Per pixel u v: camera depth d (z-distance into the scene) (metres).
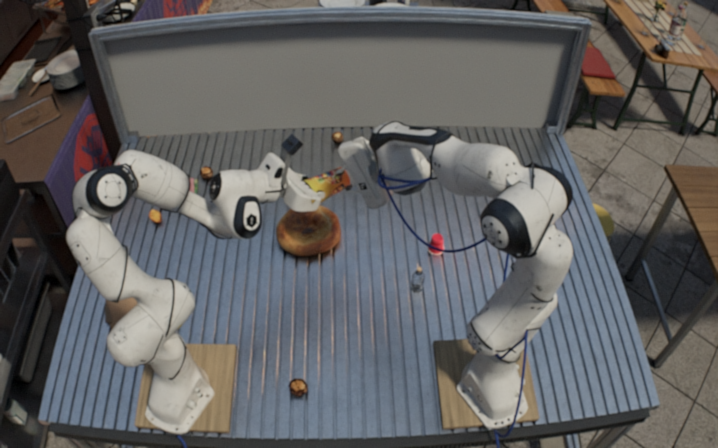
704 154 3.605
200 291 1.757
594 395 1.486
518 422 1.444
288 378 1.556
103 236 1.153
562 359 1.574
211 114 2.224
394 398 1.512
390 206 1.998
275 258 1.845
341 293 1.752
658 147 3.637
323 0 2.944
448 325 1.668
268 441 1.428
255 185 1.432
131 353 1.183
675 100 4.069
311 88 2.150
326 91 2.163
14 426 2.136
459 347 1.598
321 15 1.868
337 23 1.937
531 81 2.127
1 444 1.912
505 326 1.183
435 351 1.591
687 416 2.289
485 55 2.041
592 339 1.614
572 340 1.616
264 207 2.000
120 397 1.509
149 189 1.237
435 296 1.754
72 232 1.124
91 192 1.094
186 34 1.937
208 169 2.090
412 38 1.988
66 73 2.530
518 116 2.262
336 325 1.674
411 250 1.863
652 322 2.664
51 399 1.481
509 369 1.382
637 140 3.682
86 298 1.736
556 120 2.256
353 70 2.092
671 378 2.431
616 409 1.448
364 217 1.963
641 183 3.379
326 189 1.595
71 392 1.496
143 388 1.504
